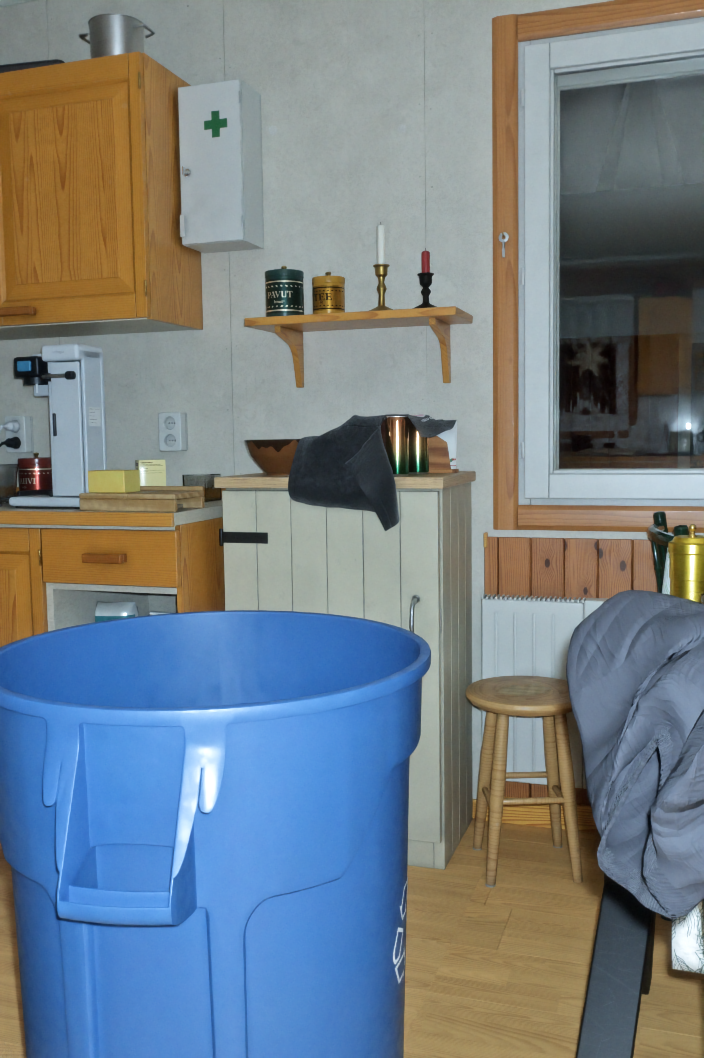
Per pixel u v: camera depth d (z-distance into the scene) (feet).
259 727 3.640
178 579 7.919
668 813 2.492
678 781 2.427
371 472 7.731
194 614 5.500
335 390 9.191
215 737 3.560
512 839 8.614
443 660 7.873
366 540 7.880
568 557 8.600
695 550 5.517
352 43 8.851
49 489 9.581
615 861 2.854
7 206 8.945
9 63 9.987
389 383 9.021
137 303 8.594
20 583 8.404
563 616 8.365
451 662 8.146
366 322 8.526
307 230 9.140
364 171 8.920
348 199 8.990
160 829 3.631
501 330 8.608
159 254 8.742
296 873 3.762
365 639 5.202
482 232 8.634
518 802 7.718
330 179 9.027
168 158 8.866
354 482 7.796
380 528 7.834
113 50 8.823
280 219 9.214
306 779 3.742
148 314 8.592
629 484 8.355
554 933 6.978
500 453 8.705
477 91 8.540
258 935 3.781
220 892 3.673
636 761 2.867
